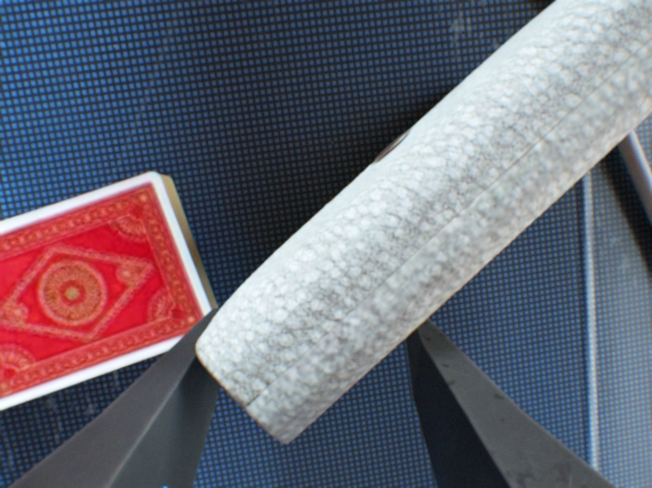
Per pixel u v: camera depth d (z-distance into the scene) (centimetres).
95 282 15.9
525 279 19.1
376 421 19.1
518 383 19.5
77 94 16.7
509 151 8.0
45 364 16.1
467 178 7.9
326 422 19.0
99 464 6.5
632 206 19.2
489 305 19.1
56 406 17.9
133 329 16.2
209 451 18.6
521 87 8.0
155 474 7.5
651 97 8.2
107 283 16.0
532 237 18.9
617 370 19.9
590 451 20.2
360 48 17.4
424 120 11.5
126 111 17.0
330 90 17.6
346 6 17.1
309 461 19.1
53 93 16.6
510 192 8.0
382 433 19.2
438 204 7.9
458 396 7.7
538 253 19.0
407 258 8.0
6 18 16.1
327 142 17.8
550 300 19.3
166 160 17.3
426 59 17.7
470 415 7.3
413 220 7.9
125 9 16.4
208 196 17.6
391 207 8.0
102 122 16.9
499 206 8.0
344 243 8.1
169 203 15.9
